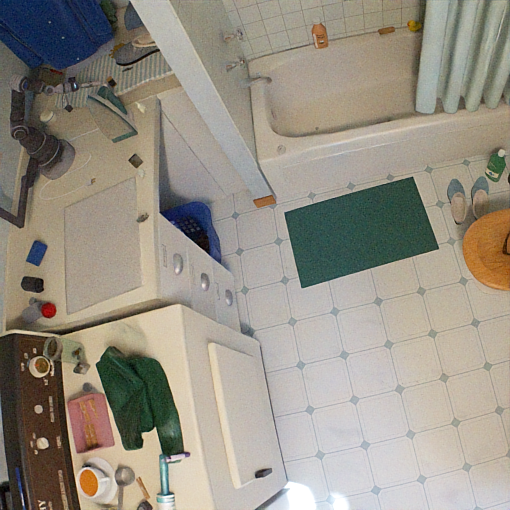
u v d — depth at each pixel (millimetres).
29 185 1196
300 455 1938
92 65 1396
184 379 1132
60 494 973
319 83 2287
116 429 1091
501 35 1511
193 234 2218
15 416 926
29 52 1198
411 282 2152
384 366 2046
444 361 2050
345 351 2066
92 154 1358
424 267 2172
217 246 2130
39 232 1279
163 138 1658
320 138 1919
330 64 2184
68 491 1003
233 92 1640
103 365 1134
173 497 1020
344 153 2017
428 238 2194
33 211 1303
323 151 1945
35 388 1014
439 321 2100
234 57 1763
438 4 1250
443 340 2076
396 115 2325
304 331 2092
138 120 1390
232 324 1889
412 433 1964
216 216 2259
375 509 1871
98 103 1148
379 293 2139
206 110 1452
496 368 2038
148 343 1158
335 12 1916
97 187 1319
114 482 1033
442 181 2298
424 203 2264
